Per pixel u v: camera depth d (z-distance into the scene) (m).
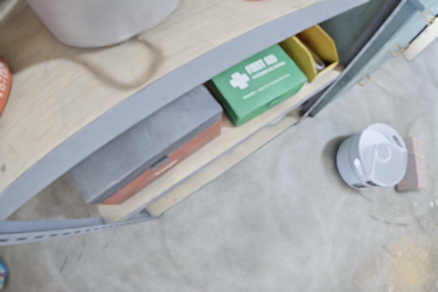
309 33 0.654
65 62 0.174
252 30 0.184
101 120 0.163
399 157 0.913
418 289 0.898
